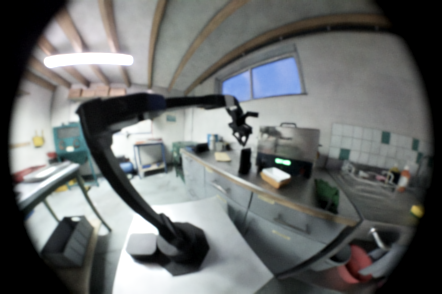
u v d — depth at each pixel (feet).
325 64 0.848
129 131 4.856
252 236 1.174
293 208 0.683
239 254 0.513
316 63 1.034
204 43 2.412
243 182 1.231
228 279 0.251
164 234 0.357
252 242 1.164
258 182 1.163
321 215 0.420
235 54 2.830
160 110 0.331
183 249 0.414
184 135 8.707
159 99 0.316
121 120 0.190
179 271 0.265
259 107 2.803
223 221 1.000
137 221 0.650
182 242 0.441
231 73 3.937
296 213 0.685
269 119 2.603
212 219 1.028
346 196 0.403
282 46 1.544
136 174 5.170
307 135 0.961
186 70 4.432
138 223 0.629
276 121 2.436
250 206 1.223
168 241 0.339
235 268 0.359
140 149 5.759
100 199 1.585
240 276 0.273
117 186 0.216
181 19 1.022
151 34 1.089
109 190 2.461
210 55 3.269
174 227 0.509
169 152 7.855
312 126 1.635
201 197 2.617
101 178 2.906
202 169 2.282
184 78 5.388
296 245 0.553
